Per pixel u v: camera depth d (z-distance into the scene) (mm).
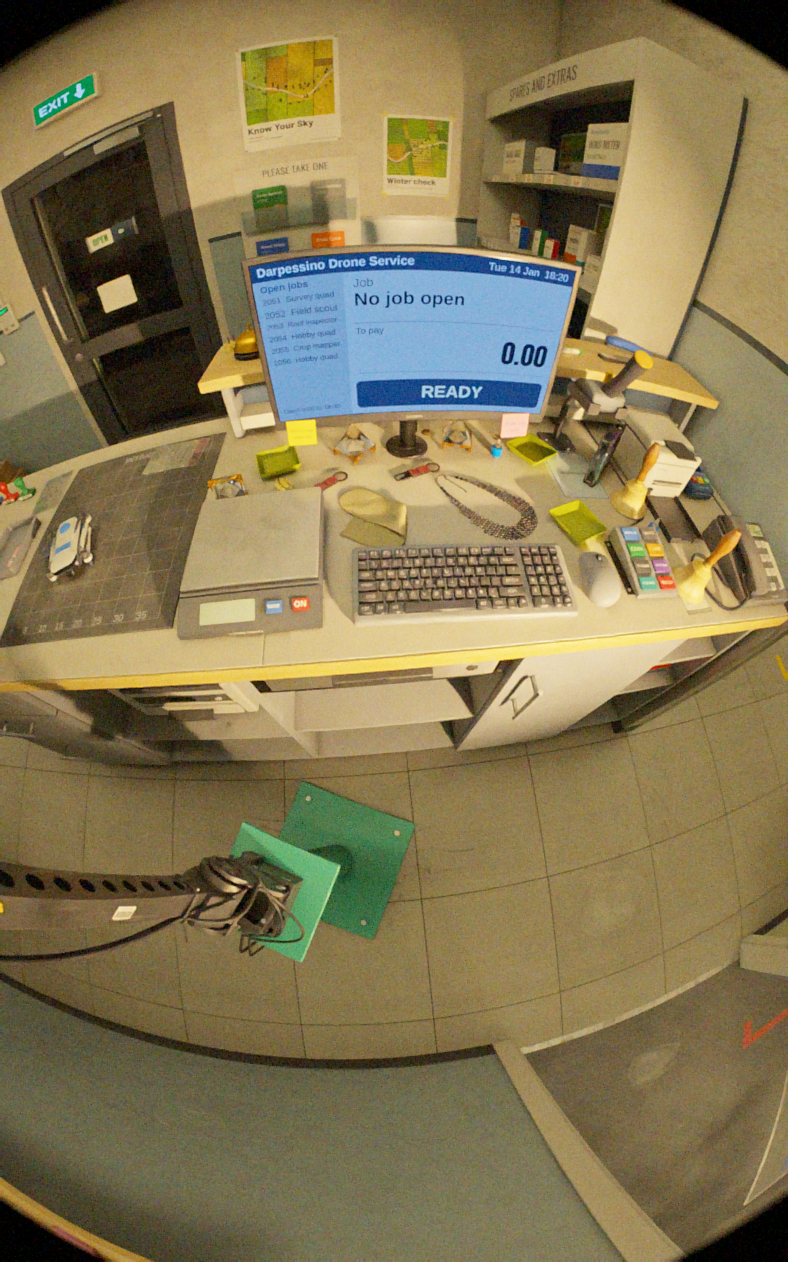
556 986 938
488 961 1005
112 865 1113
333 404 578
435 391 572
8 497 744
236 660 532
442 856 1191
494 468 733
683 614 571
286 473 726
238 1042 827
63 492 750
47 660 528
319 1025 889
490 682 807
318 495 635
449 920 1083
